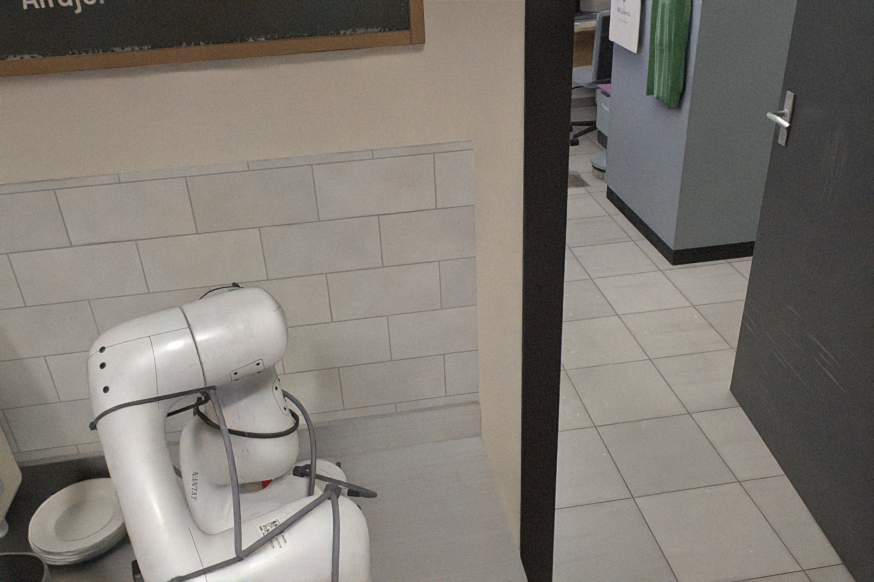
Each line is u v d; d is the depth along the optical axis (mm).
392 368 1057
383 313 1012
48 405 1002
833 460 1968
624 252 3623
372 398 1076
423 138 915
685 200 3313
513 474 1199
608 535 2083
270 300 671
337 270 972
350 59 858
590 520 2135
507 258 1012
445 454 1093
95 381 604
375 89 879
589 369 2784
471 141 918
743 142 3222
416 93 888
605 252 3633
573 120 5602
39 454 1036
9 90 820
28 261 904
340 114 886
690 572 1960
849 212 1823
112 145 864
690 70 3064
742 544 2033
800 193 2050
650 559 2004
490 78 893
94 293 936
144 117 854
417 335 1037
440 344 1050
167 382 621
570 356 2865
